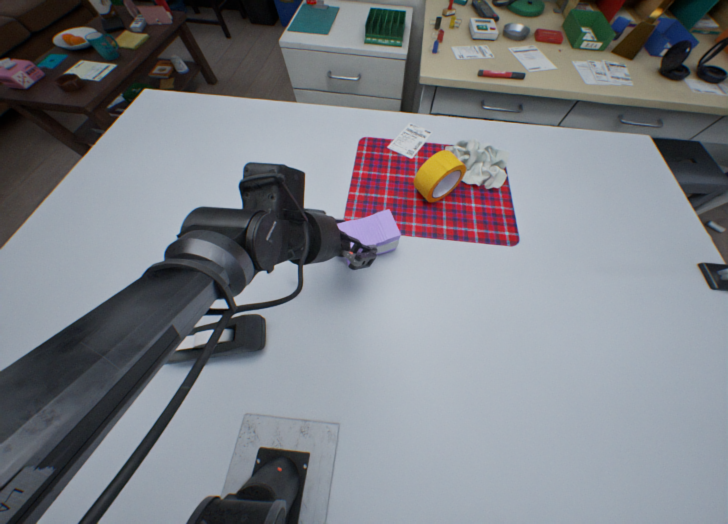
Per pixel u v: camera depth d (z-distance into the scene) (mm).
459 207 575
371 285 484
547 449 375
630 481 361
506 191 601
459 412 393
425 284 489
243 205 236
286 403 391
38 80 1197
